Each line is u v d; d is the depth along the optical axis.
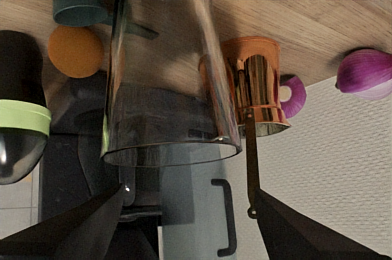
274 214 0.167
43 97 0.344
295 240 0.145
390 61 0.405
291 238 0.149
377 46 0.440
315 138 0.554
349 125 0.513
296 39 0.405
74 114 0.471
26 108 0.314
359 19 0.372
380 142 0.476
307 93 0.573
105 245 0.173
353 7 0.348
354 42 0.424
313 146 0.555
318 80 0.545
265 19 0.357
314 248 0.129
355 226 0.492
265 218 0.180
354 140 0.505
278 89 0.400
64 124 0.513
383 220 0.464
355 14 0.361
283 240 0.158
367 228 0.479
